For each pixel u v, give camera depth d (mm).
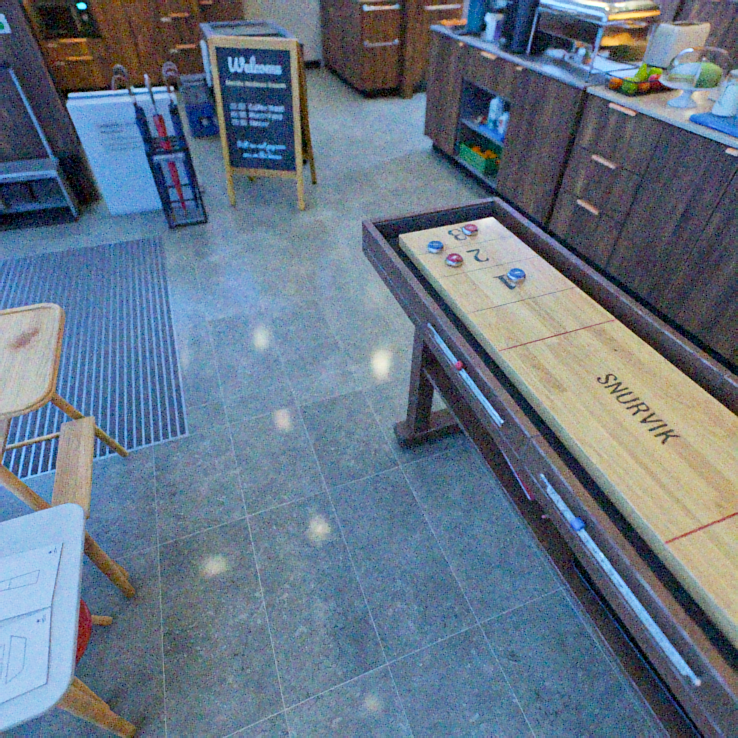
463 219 1734
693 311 2244
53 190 3185
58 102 3109
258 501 1749
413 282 1352
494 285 1363
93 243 3089
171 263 2924
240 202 3539
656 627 730
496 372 1193
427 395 1729
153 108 3033
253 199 3577
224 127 3218
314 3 5983
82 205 3477
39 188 3160
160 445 1931
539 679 1354
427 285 1471
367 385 2179
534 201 3097
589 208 2647
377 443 1941
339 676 1355
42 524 1173
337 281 2793
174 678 1353
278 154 3271
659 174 2240
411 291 1356
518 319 1249
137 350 2343
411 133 4643
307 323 2507
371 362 2291
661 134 2191
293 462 1873
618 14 2374
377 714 1293
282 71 3010
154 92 3102
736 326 2078
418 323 1365
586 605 1059
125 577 1524
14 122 3082
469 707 1306
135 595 1513
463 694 1327
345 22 5298
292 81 3024
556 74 2676
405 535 1656
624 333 1209
